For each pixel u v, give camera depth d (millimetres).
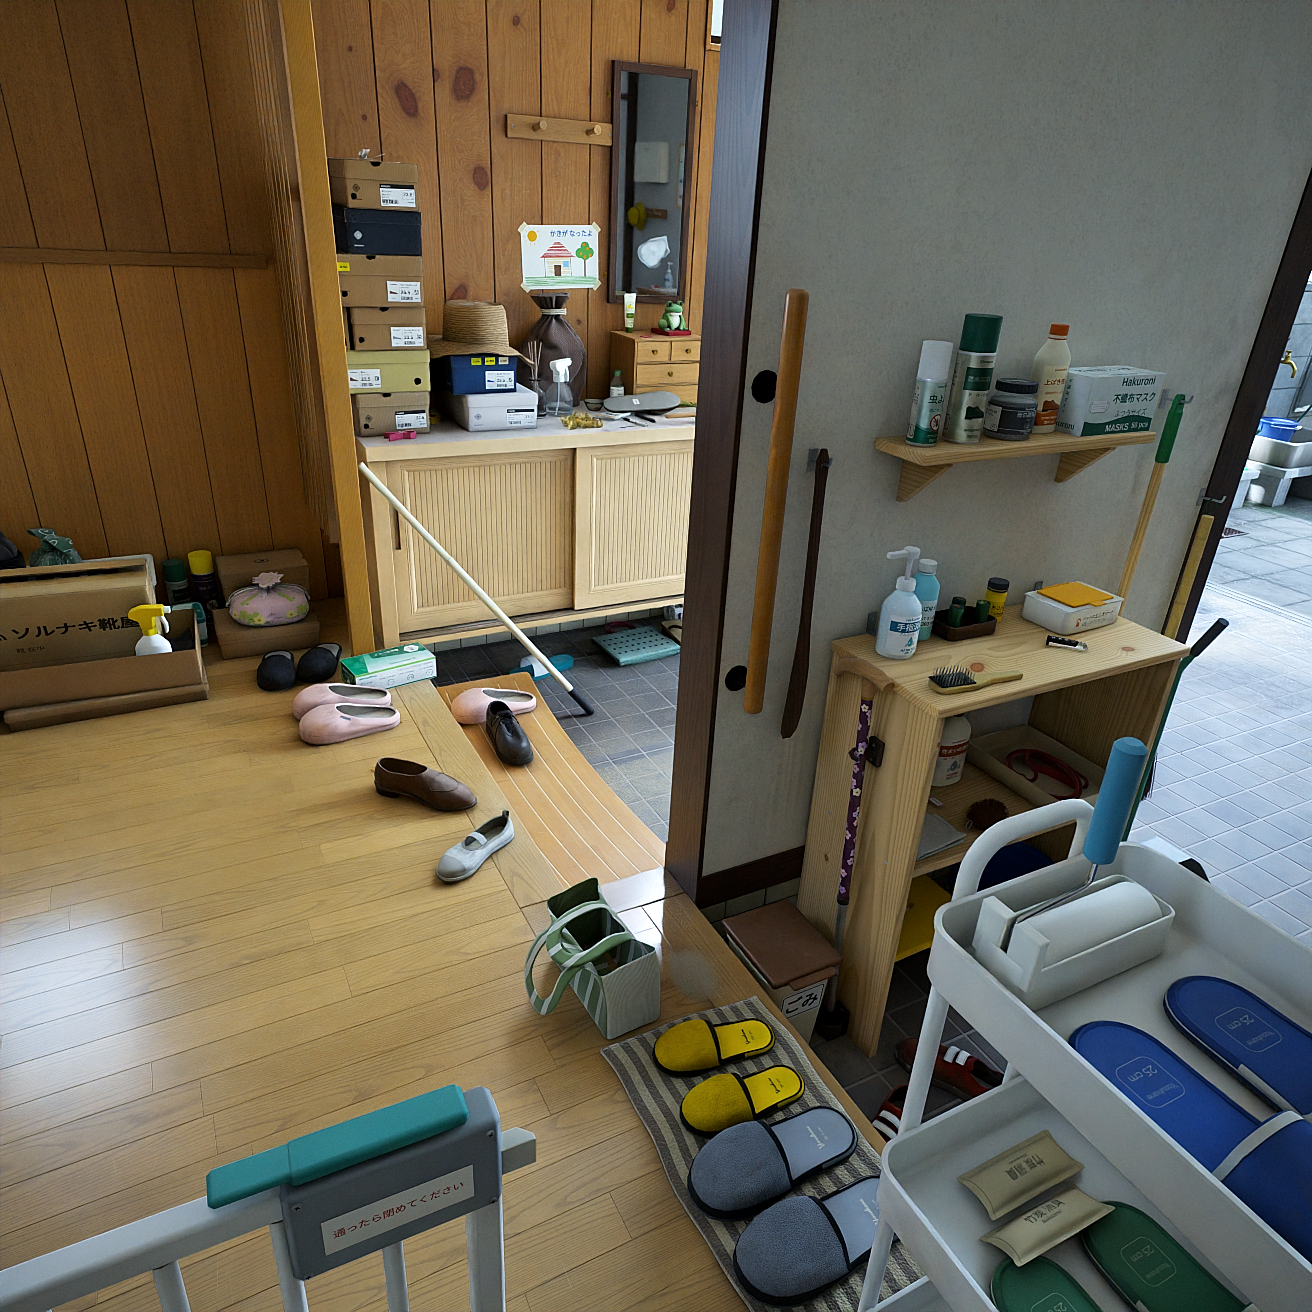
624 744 2982
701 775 1801
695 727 1790
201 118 2536
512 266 3062
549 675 3374
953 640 1803
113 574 2448
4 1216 1296
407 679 2698
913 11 1355
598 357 3325
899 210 1478
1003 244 1601
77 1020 1590
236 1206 538
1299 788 2954
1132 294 1792
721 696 1726
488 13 2744
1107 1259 904
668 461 3114
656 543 3227
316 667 2683
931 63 1401
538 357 3013
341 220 2473
